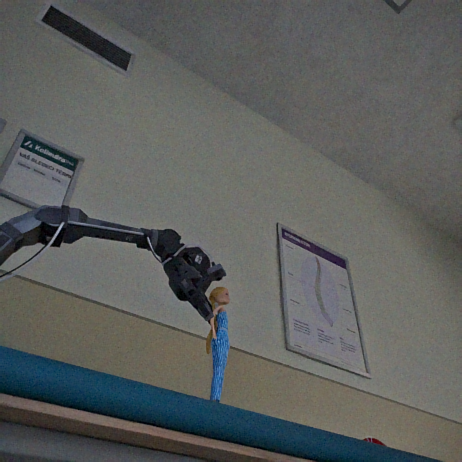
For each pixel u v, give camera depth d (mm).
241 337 1828
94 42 2311
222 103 2784
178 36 2601
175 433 686
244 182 2455
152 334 1582
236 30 2571
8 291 1358
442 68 2737
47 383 597
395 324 2604
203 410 714
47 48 2071
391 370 2334
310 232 2588
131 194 1890
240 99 2918
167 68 2615
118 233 1055
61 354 1352
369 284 2672
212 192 2234
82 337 1421
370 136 3136
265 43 2628
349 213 3018
